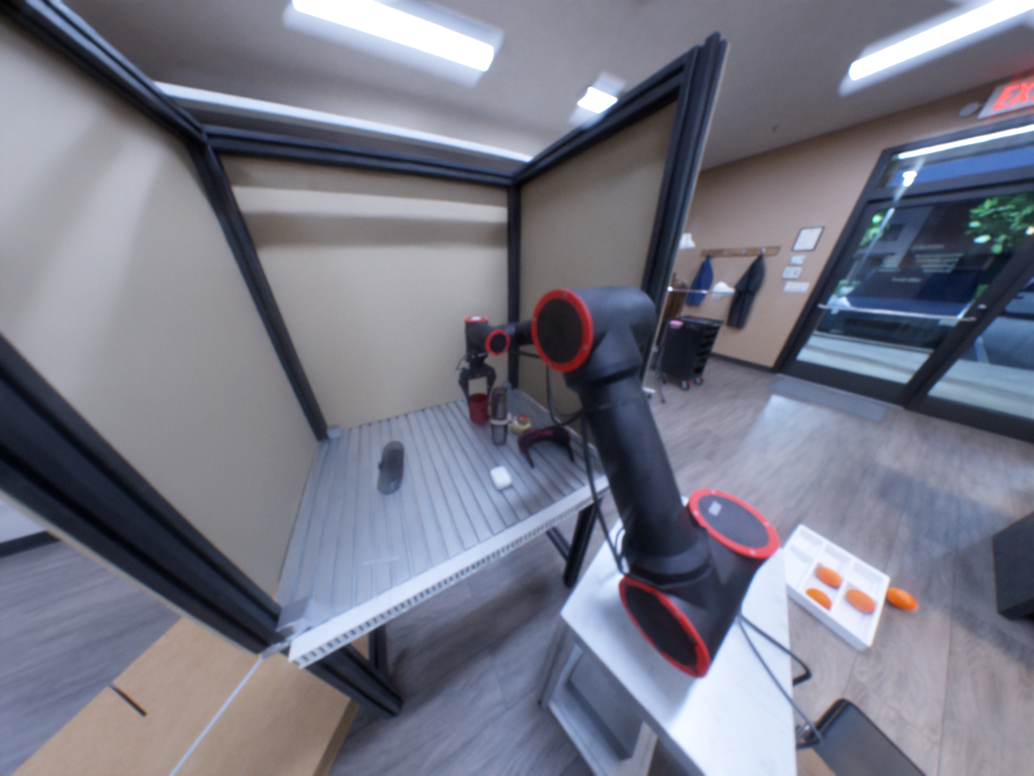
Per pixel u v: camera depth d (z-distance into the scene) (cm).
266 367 59.8
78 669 79.5
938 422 206.7
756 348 328.3
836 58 149.0
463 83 178.2
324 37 136.1
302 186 58.7
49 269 21.6
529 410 100.0
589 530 85.6
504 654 86.1
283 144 52.3
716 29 134.0
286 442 61.0
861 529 121.8
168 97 37.4
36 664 80.1
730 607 27.1
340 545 50.2
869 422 210.5
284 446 59.5
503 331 67.0
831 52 144.9
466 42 140.7
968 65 148.1
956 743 62.4
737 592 28.4
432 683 79.4
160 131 39.3
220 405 40.9
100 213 27.3
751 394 266.6
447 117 219.6
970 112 169.9
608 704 60.7
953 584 97.0
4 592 100.0
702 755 27.0
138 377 28.0
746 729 28.4
